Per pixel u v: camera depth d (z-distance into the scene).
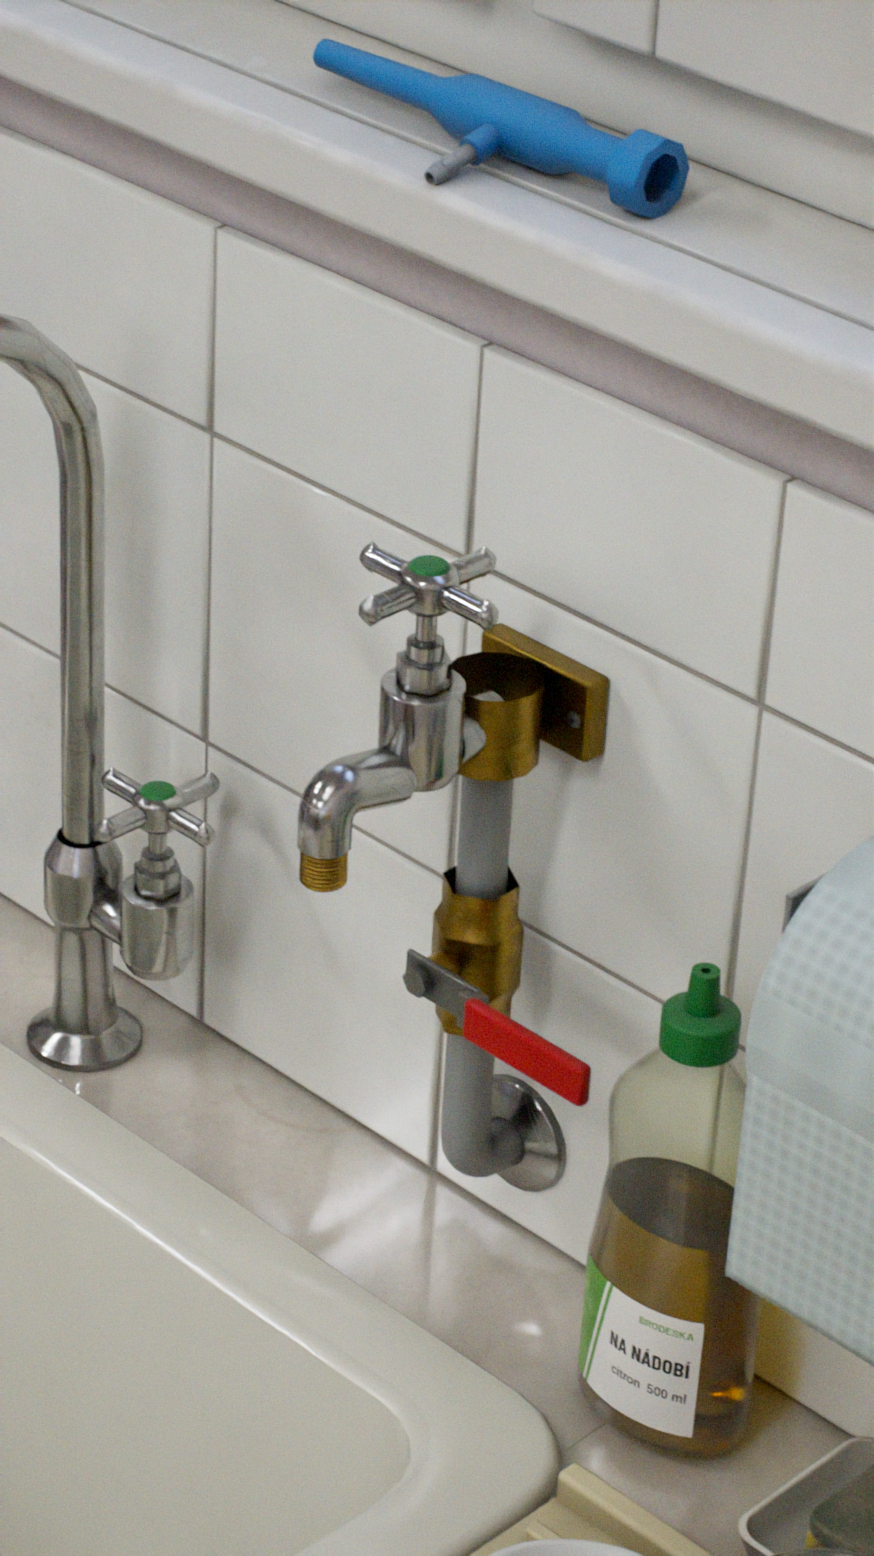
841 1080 1.203
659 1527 1.391
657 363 1.352
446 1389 1.469
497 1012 1.425
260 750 1.595
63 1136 1.603
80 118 1.546
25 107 1.571
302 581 1.534
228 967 1.669
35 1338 1.643
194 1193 1.572
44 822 1.737
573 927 1.486
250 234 1.493
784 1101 1.228
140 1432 1.605
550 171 1.367
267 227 1.484
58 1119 1.613
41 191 1.570
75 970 1.652
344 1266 1.553
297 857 1.603
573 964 1.494
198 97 1.435
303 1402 1.509
